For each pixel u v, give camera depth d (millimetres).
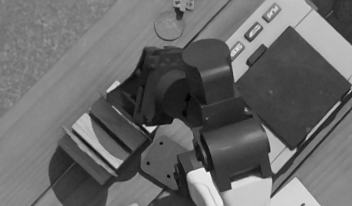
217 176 1150
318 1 1723
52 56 2387
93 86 1656
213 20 1695
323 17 1722
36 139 1635
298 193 1685
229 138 1147
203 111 1165
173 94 1232
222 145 1144
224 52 1163
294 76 1639
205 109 1164
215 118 1177
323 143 1701
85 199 1637
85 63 1657
